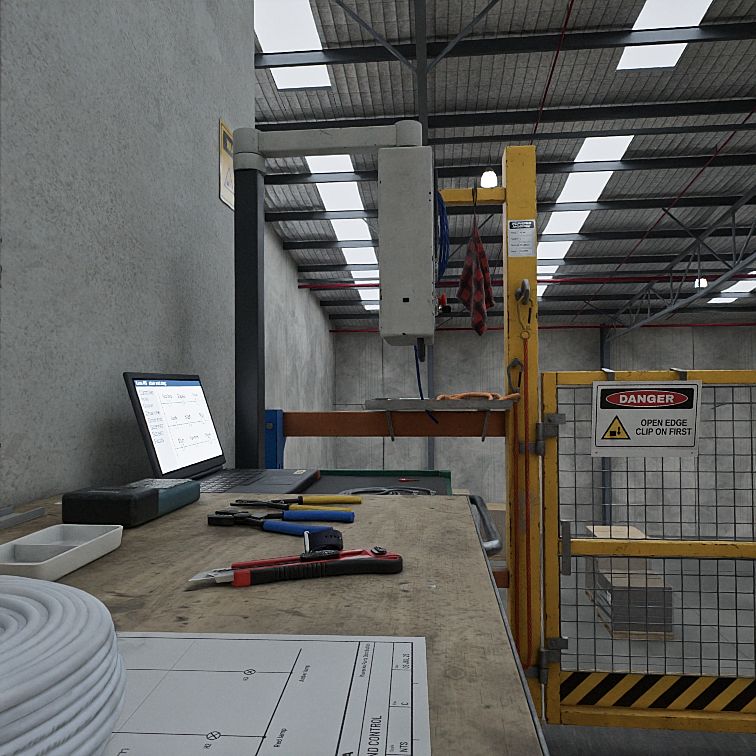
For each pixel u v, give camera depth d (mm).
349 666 335
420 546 584
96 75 1021
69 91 945
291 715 286
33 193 857
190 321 1409
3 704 206
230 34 1709
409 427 1820
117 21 1092
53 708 224
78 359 962
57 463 906
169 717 285
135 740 267
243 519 677
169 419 1083
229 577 472
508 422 1725
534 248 1721
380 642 366
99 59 1031
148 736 270
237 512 700
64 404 925
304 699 300
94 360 1008
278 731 273
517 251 1725
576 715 1692
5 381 798
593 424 1689
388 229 1270
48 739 221
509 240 1728
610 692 1715
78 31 970
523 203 1726
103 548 554
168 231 1295
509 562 1724
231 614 414
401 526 667
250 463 1415
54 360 901
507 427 1743
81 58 978
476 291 1651
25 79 842
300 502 791
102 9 1042
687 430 1667
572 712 1694
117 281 1084
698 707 1691
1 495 788
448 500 815
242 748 260
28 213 846
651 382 1657
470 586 467
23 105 838
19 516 694
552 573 1704
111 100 1069
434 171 1308
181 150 1366
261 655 350
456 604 429
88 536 592
